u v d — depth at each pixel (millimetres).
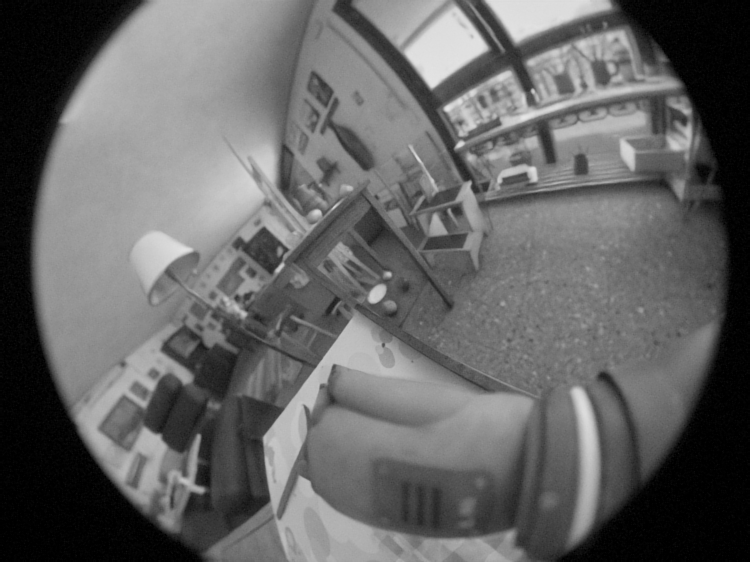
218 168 1514
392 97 1043
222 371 2782
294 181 3749
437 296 1030
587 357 296
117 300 653
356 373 68
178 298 2615
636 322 192
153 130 415
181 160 883
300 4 386
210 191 1697
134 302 1017
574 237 580
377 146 1577
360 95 1146
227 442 312
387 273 972
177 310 2818
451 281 1035
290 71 1084
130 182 453
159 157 619
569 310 445
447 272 1114
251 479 220
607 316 304
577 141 850
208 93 619
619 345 217
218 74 545
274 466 125
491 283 821
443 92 826
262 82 969
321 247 472
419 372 149
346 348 247
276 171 3246
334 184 2708
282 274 1516
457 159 1203
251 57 625
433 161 1370
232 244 3845
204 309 3338
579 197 648
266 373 1792
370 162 1711
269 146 2168
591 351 296
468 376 109
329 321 1713
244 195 2804
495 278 822
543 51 284
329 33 680
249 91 952
